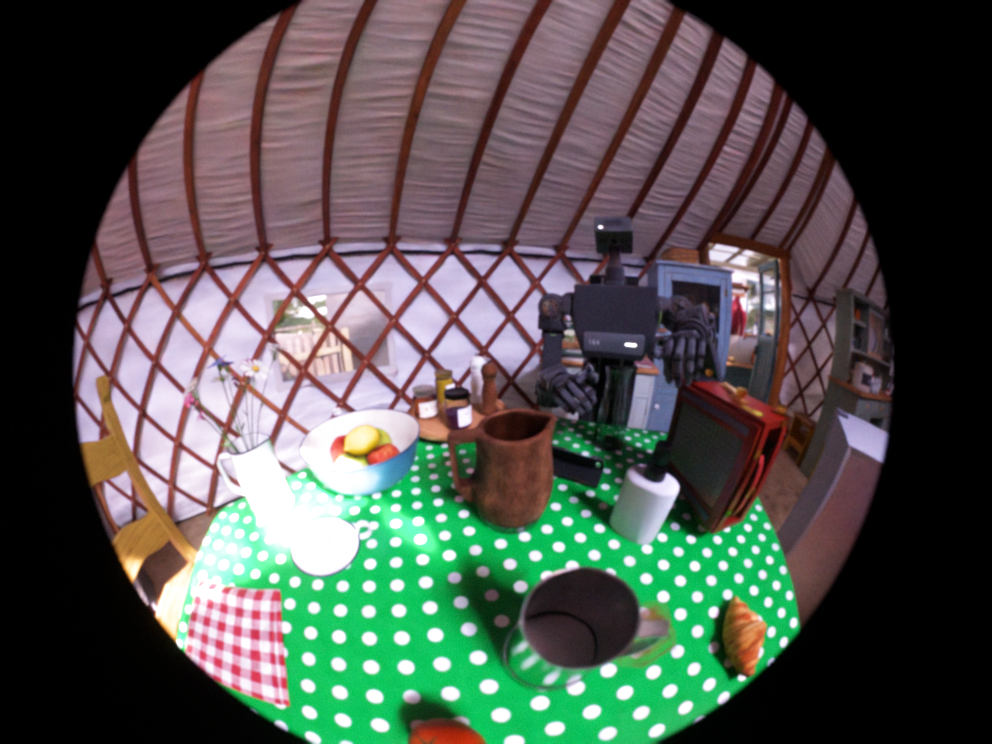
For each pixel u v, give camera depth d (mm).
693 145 546
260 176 521
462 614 187
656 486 242
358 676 81
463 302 1586
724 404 240
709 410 265
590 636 133
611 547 263
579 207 1214
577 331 710
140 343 341
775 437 161
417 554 275
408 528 324
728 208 778
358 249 1278
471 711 61
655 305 571
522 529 311
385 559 259
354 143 629
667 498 227
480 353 1704
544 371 548
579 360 1293
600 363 859
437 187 1020
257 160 423
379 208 1064
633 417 1202
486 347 1706
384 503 375
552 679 72
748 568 116
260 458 272
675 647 79
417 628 162
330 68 241
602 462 399
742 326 2458
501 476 288
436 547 291
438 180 975
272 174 550
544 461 295
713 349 345
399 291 1463
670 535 249
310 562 217
